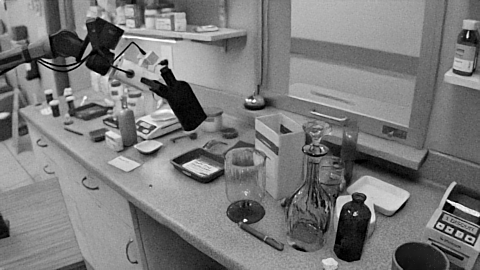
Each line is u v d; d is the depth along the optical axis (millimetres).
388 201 911
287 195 944
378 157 994
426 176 997
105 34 725
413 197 927
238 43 1360
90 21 708
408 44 2309
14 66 671
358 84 2689
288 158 896
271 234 811
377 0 2346
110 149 1229
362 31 2513
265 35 1228
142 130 1310
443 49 865
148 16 1390
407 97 2448
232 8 1319
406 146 1000
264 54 1261
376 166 1094
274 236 805
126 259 1286
